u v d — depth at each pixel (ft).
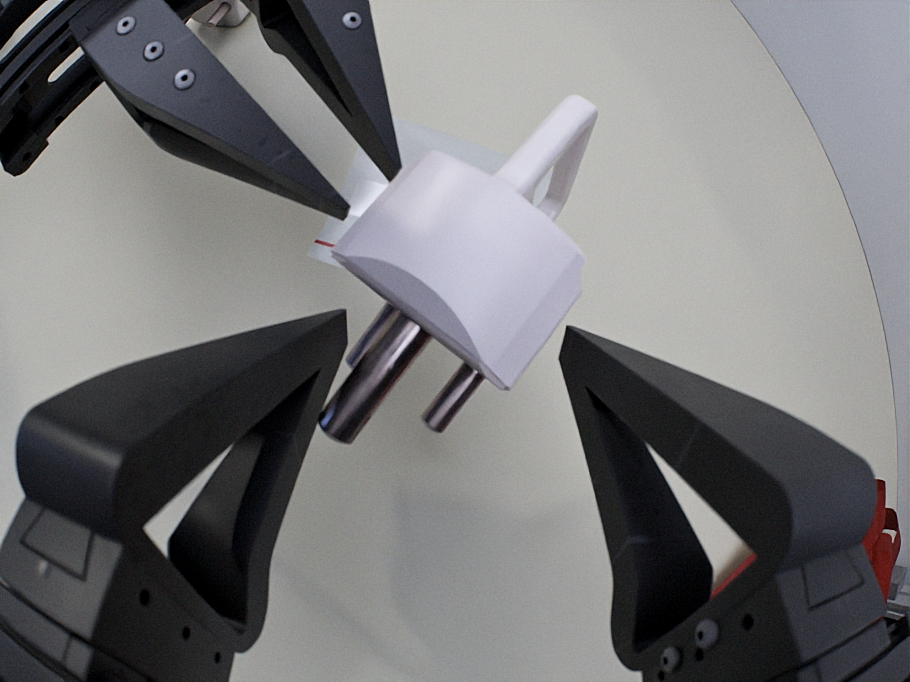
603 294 0.791
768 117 1.005
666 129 0.879
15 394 0.523
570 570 0.729
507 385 0.260
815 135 1.082
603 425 0.282
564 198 0.416
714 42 0.994
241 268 0.658
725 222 0.890
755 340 0.878
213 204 0.654
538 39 0.829
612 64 0.868
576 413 0.320
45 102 0.229
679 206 0.858
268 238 0.671
